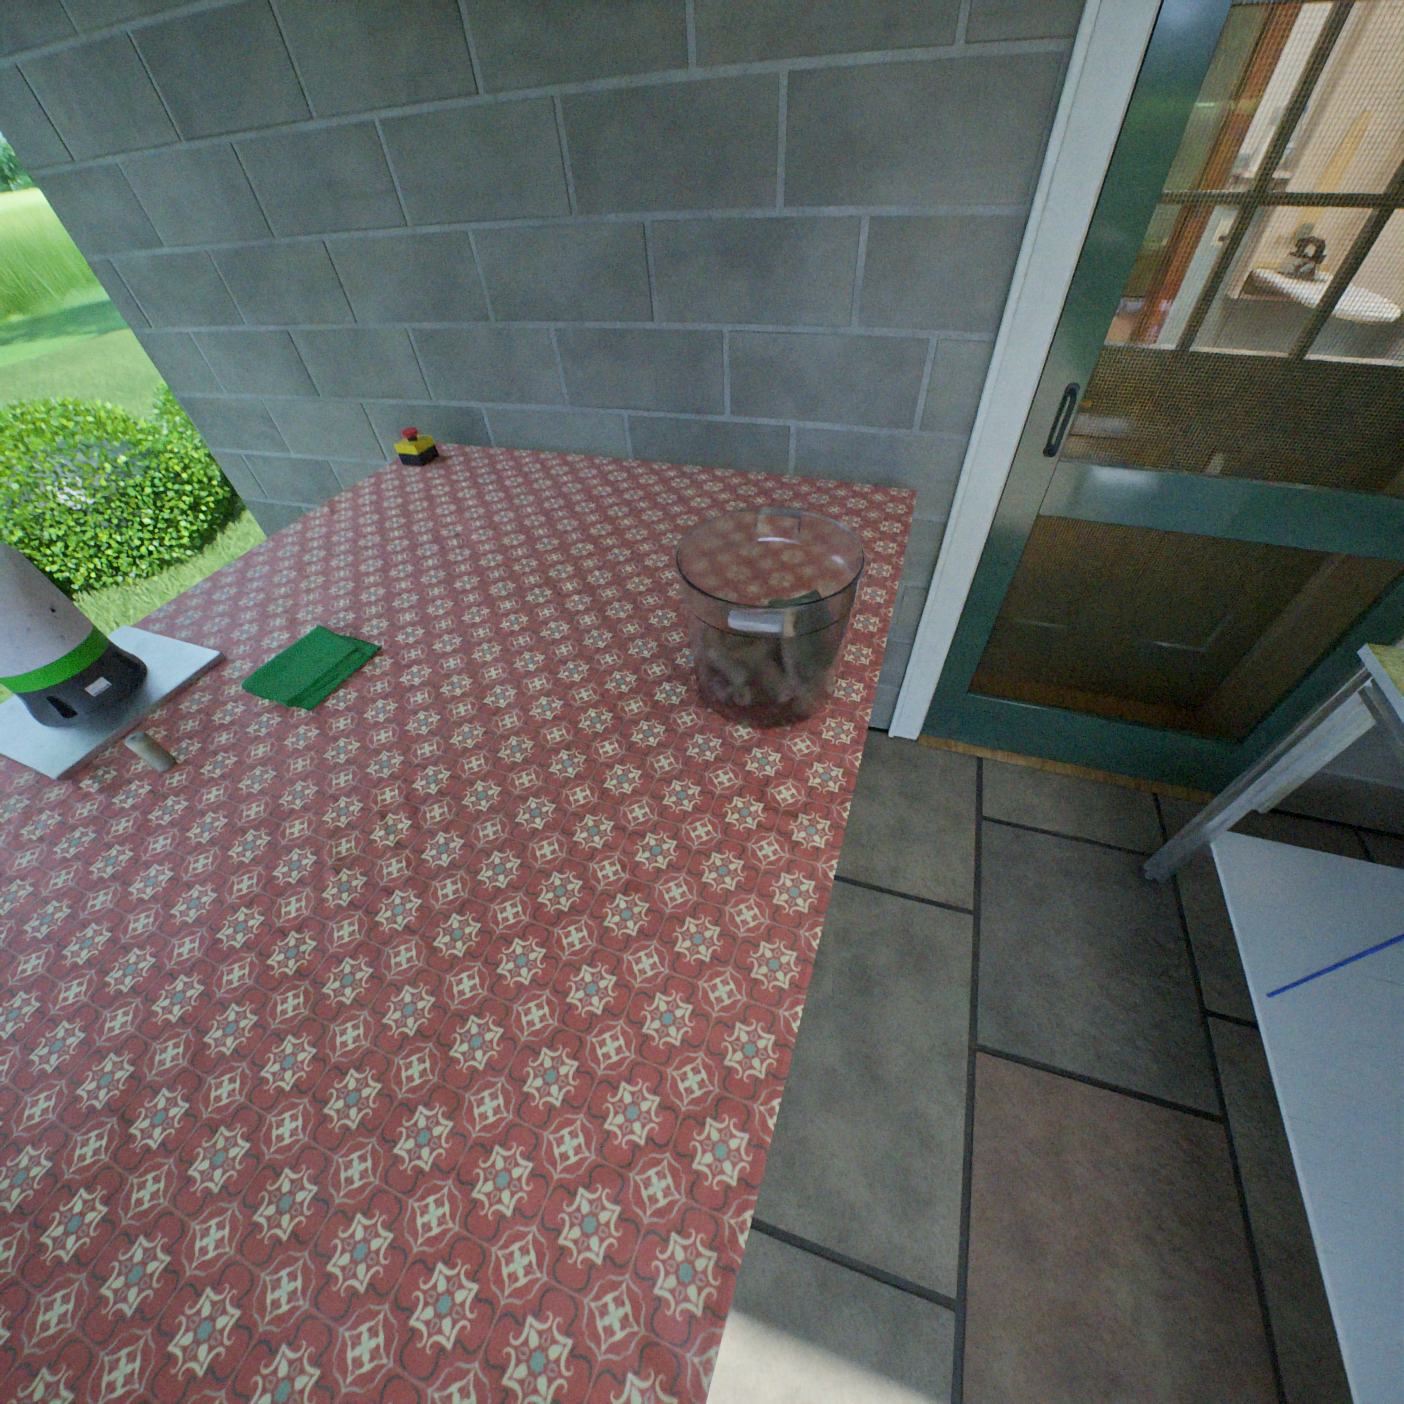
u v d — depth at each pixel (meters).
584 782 0.688
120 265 1.487
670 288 1.125
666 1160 0.428
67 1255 0.396
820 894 0.574
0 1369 0.354
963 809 1.627
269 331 1.494
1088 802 1.616
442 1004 0.517
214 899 0.600
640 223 1.058
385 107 1.041
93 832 0.670
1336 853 1.456
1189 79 0.724
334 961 0.548
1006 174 0.853
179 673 0.858
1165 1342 0.877
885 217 0.940
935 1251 0.980
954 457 1.186
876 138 0.871
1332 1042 0.965
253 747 0.757
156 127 1.192
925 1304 0.933
